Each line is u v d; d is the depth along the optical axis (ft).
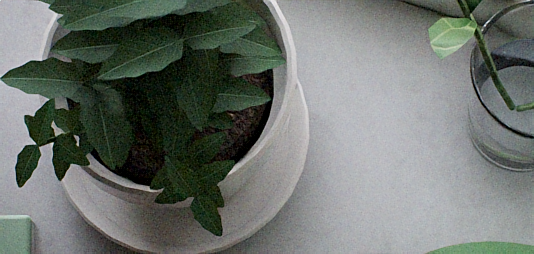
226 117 2.119
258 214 2.423
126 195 2.129
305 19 2.546
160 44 1.900
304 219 2.445
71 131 2.084
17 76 1.940
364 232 2.438
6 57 2.531
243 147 2.235
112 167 1.958
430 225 2.440
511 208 2.447
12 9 2.556
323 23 2.543
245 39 1.997
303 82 2.513
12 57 2.531
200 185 1.999
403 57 2.524
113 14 1.877
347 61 2.523
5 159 2.479
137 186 2.108
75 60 1.991
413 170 2.467
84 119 1.966
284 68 2.228
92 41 1.935
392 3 2.553
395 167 2.469
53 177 2.469
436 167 2.468
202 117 1.933
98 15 1.897
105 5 1.883
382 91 2.507
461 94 2.504
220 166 2.032
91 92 1.985
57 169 2.090
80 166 2.118
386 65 2.520
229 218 2.433
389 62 2.522
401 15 2.546
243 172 2.120
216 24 1.907
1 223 2.392
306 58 2.525
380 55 2.526
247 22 1.912
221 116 2.119
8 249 2.380
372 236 2.436
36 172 2.472
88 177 2.156
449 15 2.556
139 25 1.991
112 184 2.109
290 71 2.154
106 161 1.957
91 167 2.116
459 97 2.503
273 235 2.438
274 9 2.181
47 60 1.939
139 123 2.187
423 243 2.431
